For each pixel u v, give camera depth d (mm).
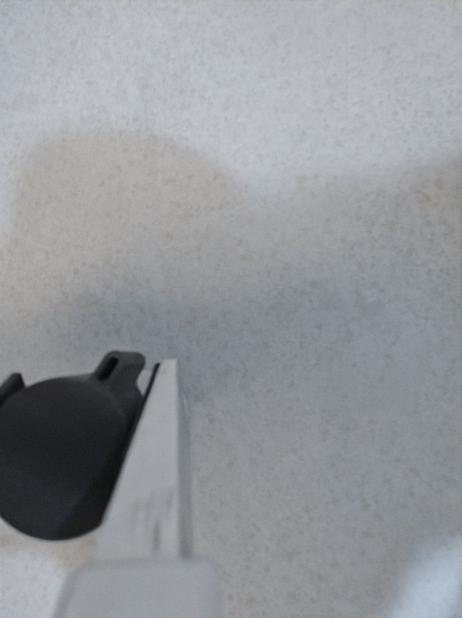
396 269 153
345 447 146
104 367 83
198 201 160
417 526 141
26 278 160
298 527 143
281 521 144
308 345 151
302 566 141
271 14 169
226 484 146
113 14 173
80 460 79
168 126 165
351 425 147
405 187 157
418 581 139
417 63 163
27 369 155
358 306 152
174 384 86
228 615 140
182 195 161
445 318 150
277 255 156
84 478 78
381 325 151
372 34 166
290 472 146
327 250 155
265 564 142
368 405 147
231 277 156
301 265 155
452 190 156
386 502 143
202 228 159
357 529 142
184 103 166
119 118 167
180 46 170
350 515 143
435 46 164
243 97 165
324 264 155
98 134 166
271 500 145
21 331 157
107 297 157
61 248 161
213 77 167
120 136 166
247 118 164
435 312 150
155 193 162
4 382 95
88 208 162
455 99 161
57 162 165
